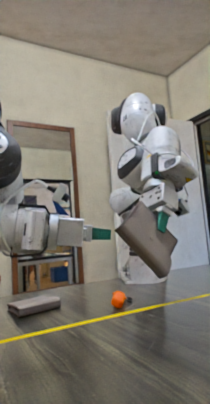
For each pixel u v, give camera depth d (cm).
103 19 214.6
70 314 75.9
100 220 241.3
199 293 88.8
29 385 41.3
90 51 250.3
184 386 38.1
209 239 261.6
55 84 239.8
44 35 226.7
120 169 74.4
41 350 53.3
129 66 277.2
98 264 234.6
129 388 38.3
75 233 50.9
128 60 267.5
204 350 48.2
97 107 256.2
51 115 234.0
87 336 58.6
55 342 56.7
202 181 268.2
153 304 79.6
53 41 234.2
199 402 34.9
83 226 51.4
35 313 79.7
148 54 260.7
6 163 46.6
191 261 243.8
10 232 48.7
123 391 37.8
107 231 54.0
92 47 245.2
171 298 84.9
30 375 44.1
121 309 76.9
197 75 265.9
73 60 251.4
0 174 46.5
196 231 251.1
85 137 246.0
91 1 198.0
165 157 65.1
